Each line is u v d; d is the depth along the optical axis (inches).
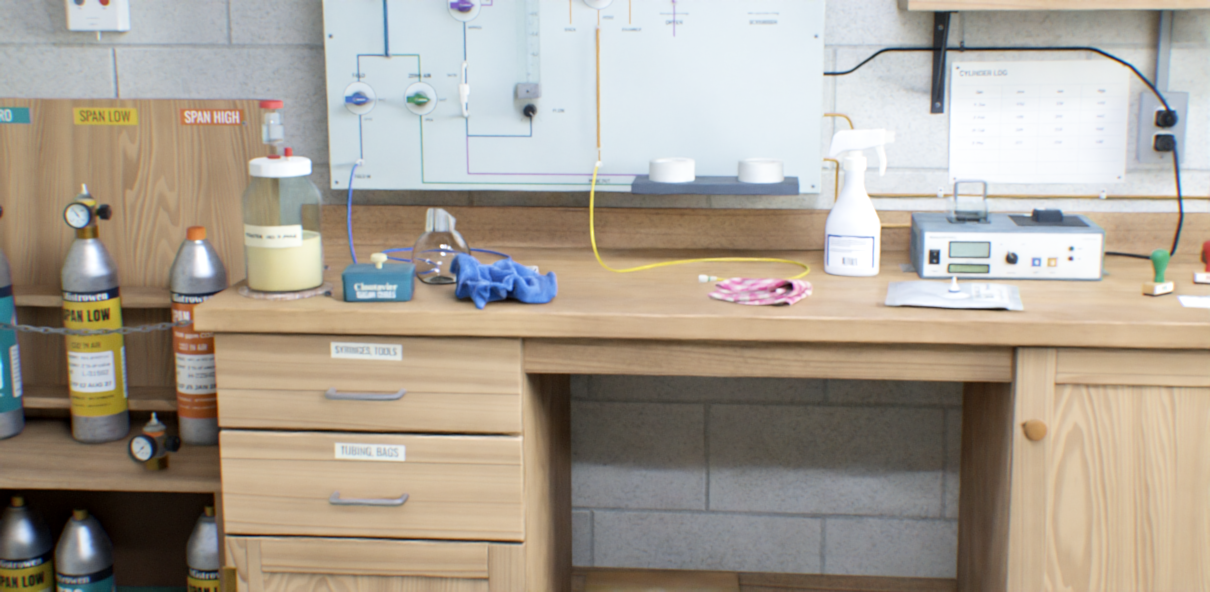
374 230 105.31
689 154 98.64
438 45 98.74
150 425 97.70
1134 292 88.82
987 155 101.16
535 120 99.11
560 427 101.85
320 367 86.56
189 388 102.29
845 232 93.30
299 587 89.46
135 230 106.67
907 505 106.31
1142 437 83.33
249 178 105.23
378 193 105.43
